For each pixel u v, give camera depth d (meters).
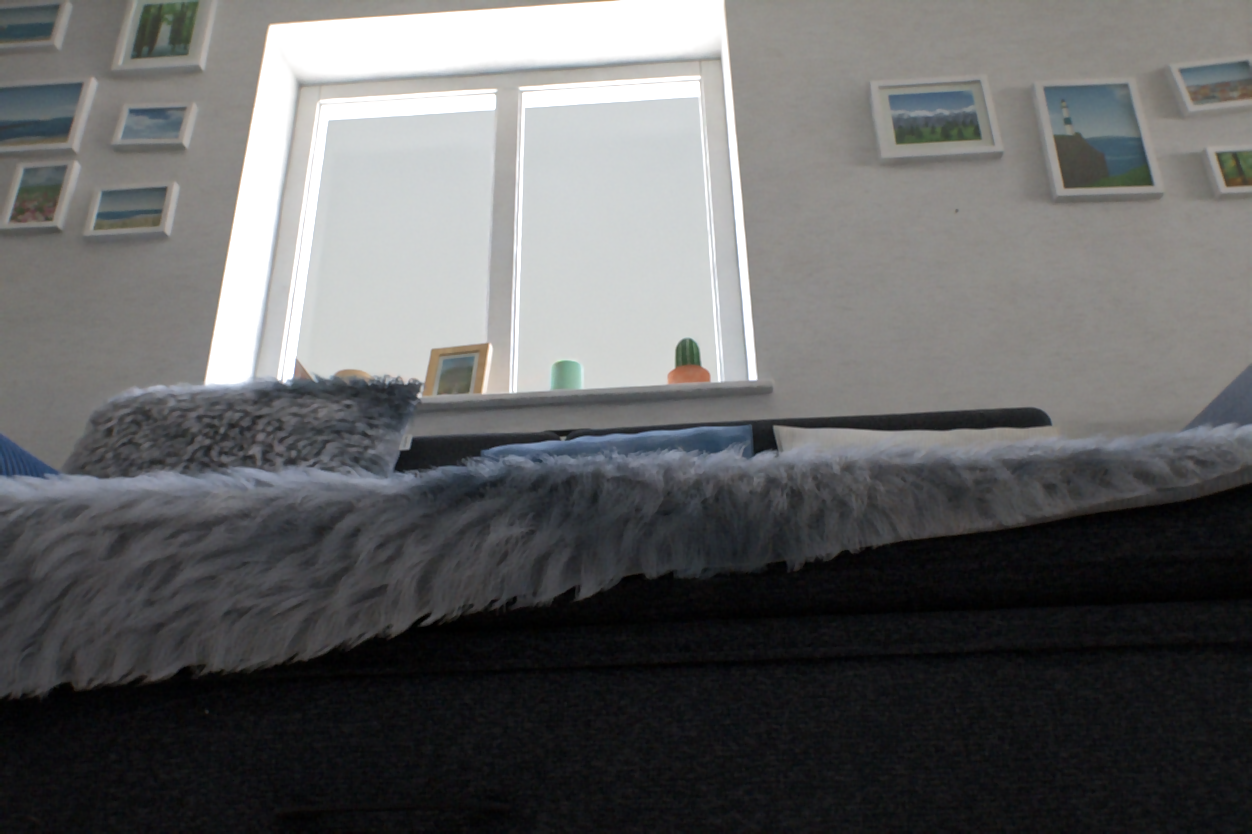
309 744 0.664
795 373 1.908
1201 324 1.895
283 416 1.490
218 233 2.144
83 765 0.669
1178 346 1.878
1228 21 2.210
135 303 2.080
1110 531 0.675
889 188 2.078
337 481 0.739
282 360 2.241
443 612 0.652
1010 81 2.178
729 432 1.553
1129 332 1.898
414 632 0.756
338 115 2.608
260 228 2.290
